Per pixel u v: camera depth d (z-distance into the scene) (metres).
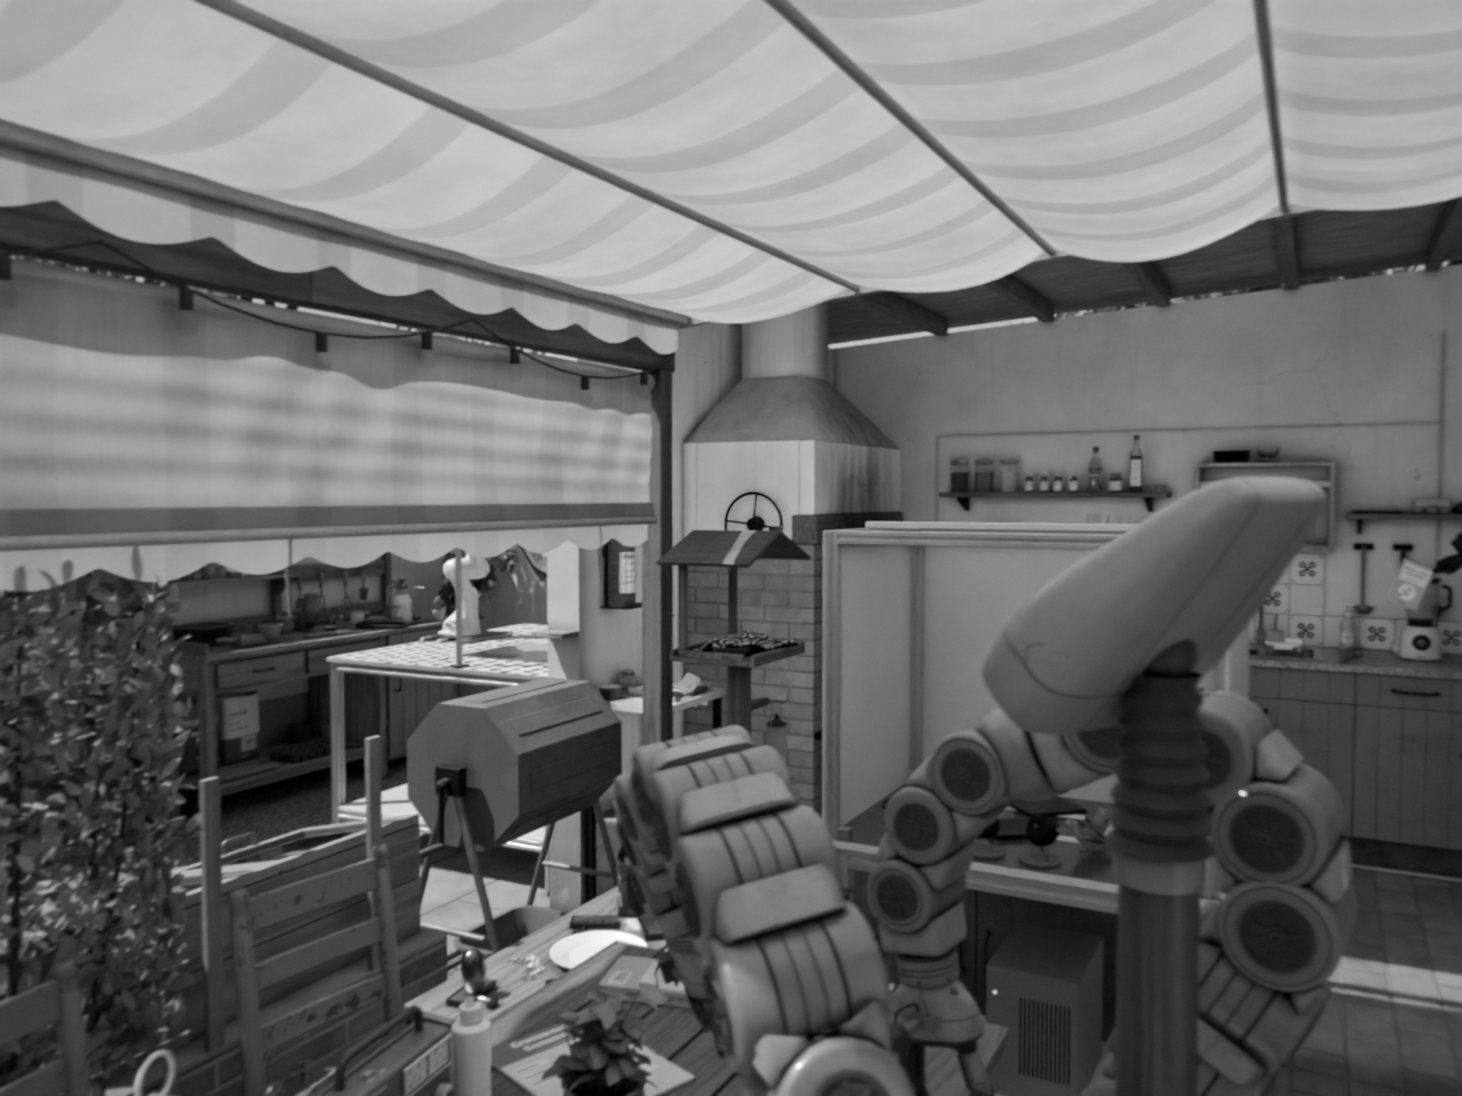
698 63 1.647
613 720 3.959
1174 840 0.727
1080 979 2.548
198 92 1.605
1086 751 0.954
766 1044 0.689
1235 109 2.090
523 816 3.524
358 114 1.771
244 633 5.811
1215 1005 0.902
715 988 0.716
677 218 2.558
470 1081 1.640
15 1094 1.688
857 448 5.143
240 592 6.301
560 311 3.156
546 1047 1.813
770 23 1.623
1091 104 1.923
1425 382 5.181
